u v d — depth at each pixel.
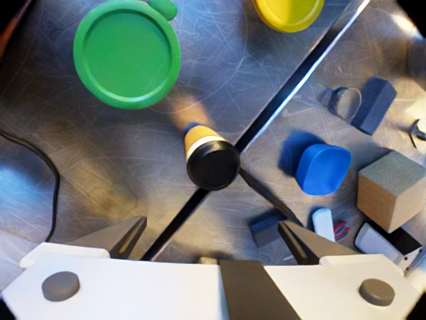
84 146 0.297
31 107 0.254
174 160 0.344
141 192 0.356
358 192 0.505
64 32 0.228
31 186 0.300
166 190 0.366
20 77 0.235
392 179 0.419
